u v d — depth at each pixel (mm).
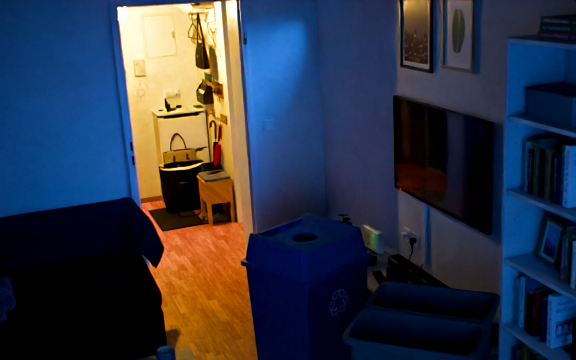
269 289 3917
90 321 4261
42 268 4765
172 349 3454
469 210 3747
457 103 3817
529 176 2927
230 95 6466
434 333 2887
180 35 7277
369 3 4566
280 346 3980
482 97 3603
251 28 5199
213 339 4654
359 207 5169
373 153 4831
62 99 4841
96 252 4843
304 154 5588
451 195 3887
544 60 2928
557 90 2783
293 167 5580
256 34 5223
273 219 5622
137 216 4867
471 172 3679
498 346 3468
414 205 4415
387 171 4681
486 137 3514
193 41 7153
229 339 4643
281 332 3940
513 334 3118
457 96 3807
